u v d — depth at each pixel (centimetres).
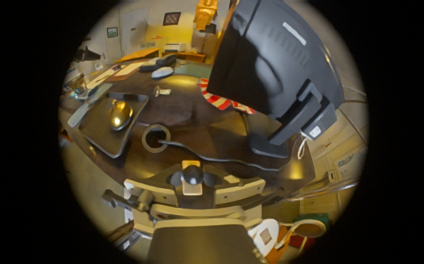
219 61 14.0
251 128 24.7
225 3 53.9
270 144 23.2
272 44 8.3
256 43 9.2
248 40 9.2
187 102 25.6
